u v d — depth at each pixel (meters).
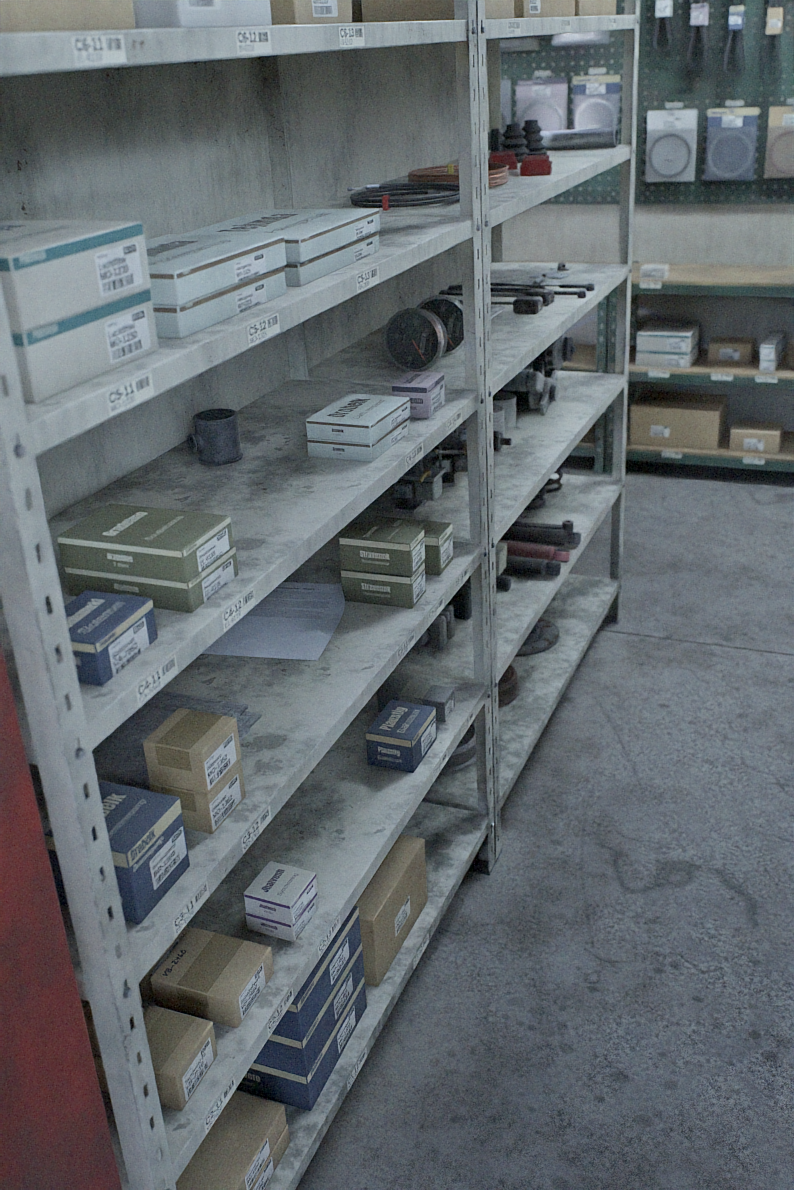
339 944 1.864
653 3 4.274
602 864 2.534
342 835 1.942
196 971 1.603
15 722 1.022
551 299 2.692
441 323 2.221
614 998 2.183
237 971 1.599
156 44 1.101
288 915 1.696
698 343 4.597
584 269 3.097
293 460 1.806
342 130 2.329
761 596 3.662
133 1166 1.339
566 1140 1.910
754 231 4.482
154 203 1.776
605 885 2.471
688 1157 1.869
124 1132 1.317
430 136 2.753
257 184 2.050
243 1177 1.641
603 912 2.396
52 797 1.124
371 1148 1.917
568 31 2.350
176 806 1.351
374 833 1.942
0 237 1.107
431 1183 1.852
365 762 2.134
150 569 1.325
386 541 1.959
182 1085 1.446
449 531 2.129
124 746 1.619
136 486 1.737
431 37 1.707
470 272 2.026
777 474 4.627
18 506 0.991
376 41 1.539
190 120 1.839
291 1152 1.766
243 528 1.562
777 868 2.490
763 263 4.517
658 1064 2.039
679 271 4.477
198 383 1.949
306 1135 1.792
